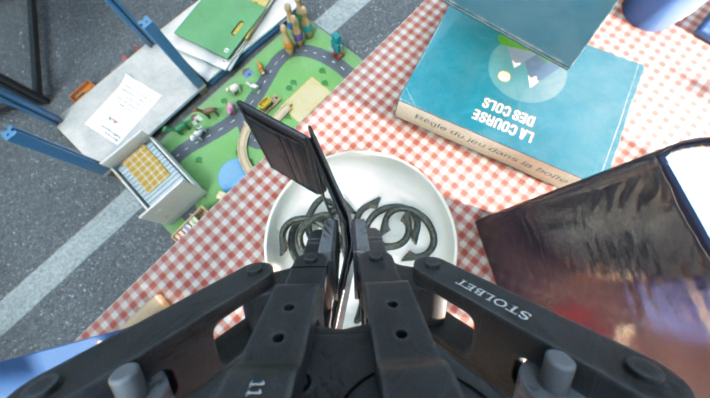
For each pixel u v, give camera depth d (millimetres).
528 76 347
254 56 1297
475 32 366
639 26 399
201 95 1259
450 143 371
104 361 56
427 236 329
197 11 1279
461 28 368
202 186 1152
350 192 349
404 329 54
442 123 346
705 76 381
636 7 390
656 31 398
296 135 152
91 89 1239
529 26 258
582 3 262
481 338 69
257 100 1241
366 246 103
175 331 63
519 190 352
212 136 1206
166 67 1253
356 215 329
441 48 362
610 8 260
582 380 52
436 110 340
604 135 325
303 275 83
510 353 63
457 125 336
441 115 339
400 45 411
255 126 177
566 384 51
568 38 253
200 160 1180
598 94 338
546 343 56
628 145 361
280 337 55
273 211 306
